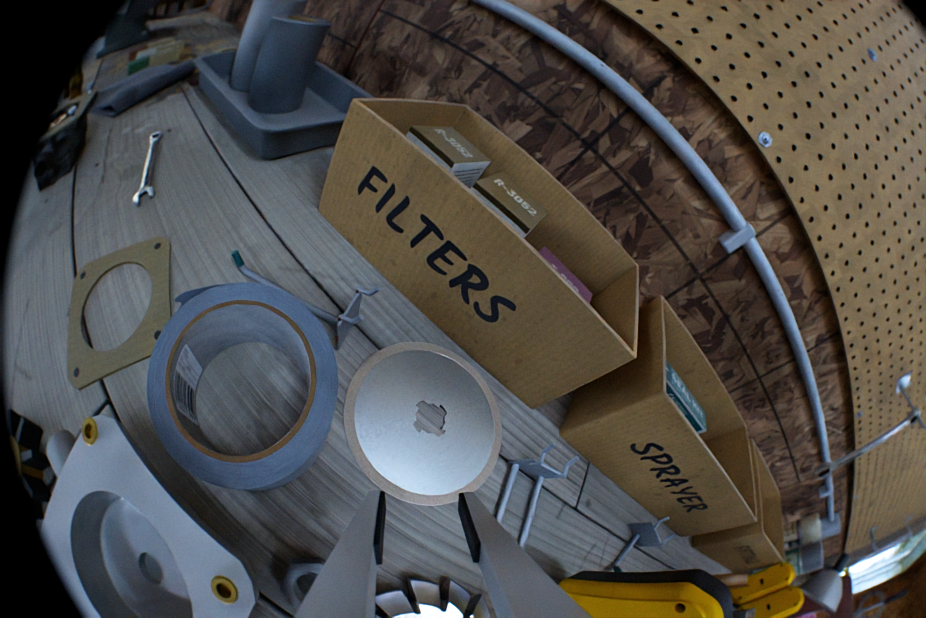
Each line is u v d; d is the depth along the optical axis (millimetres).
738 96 162
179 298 86
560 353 213
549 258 271
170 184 114
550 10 187
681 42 153
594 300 346
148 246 94
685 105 209
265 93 187
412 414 194
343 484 143
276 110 217
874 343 196
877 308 177
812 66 93
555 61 229
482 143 289
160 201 105
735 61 140
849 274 188
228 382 122
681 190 266
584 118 261
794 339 265
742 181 227
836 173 145
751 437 402
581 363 211
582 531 229
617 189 296
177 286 111
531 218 234
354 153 170
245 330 130
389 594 113
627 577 145
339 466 147
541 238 337
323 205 211
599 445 257
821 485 377
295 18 139
